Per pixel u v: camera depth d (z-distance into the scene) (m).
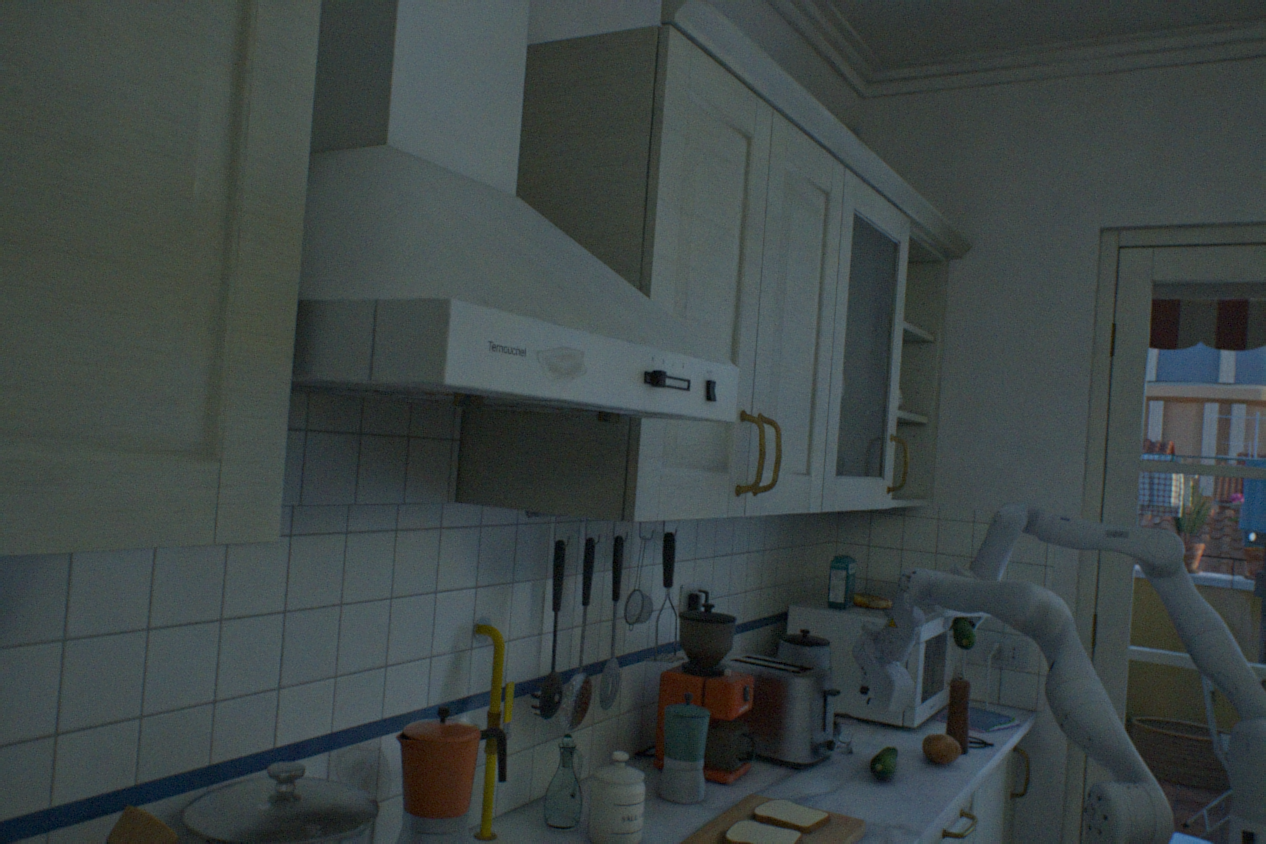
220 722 1.305
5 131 0.730
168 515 0.856
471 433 1.666
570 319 1.088
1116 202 2.896
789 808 1.863
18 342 0.746
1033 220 3.002
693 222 1.625
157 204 0.834
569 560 1.966
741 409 1.813
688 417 1.316
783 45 2.724
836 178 2.157
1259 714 2.118
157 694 1.226
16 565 1.077
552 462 1.587
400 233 1.020
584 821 1.824
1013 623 1.888
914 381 3.068
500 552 1.781
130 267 0.817
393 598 1.561
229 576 1.305
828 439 2.199
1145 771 1.597
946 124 3.139
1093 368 2.945
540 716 1.816
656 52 1.537
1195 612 2.209
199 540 0.883
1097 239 2.915
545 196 1.619
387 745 1.567
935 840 2.142
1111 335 2.926
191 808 1.164
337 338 0.964
